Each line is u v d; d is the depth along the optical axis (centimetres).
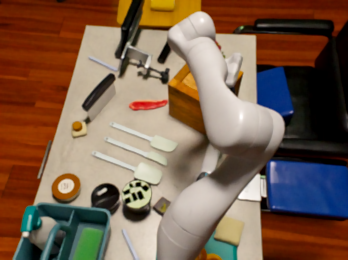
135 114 135.8
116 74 145.4
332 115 146.3
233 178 63.0
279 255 181.9
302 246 184.1
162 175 123.2
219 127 57.5
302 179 117.8
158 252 67.9
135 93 140.7
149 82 143.3
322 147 133.4
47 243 93.5
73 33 258.4
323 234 187.0
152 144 128.3
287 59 244.7
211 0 273.9
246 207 117.4
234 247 111.2
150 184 121.7
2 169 206.7
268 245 184.3
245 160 62.4
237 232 111.3
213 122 59.1
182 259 66.3
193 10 174.8
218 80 63.1
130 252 110.9
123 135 131.3
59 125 133.7
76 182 118.8
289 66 176.9
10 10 269.0
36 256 110.5
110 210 115.3
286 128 158.7
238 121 55.1
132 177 123.0
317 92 174.5
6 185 201.9
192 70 72.1
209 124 60.0
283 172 118.7
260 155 58.9
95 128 132.9
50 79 238.3
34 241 95.2
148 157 125.2
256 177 121.4
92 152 127.1
